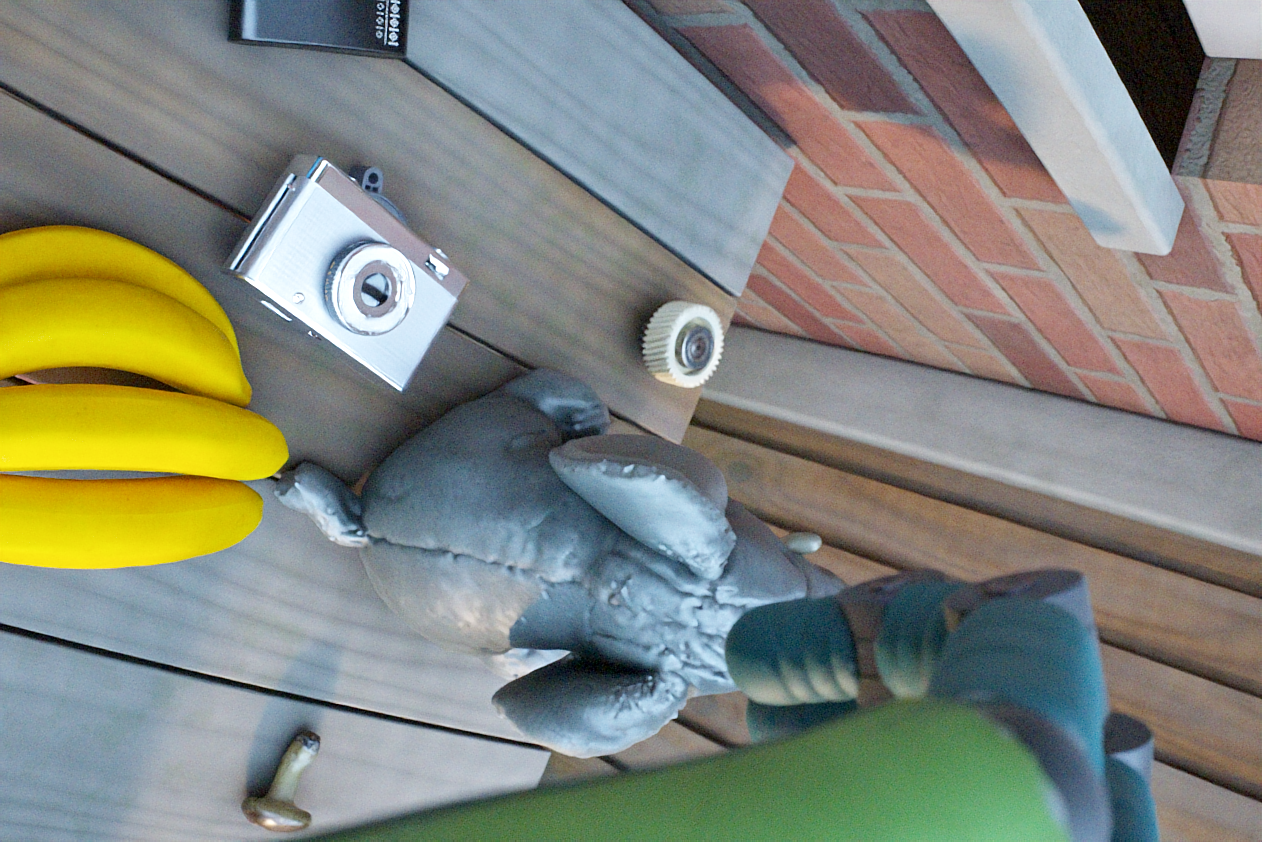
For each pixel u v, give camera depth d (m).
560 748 0.506
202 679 0.559
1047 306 0.906
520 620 0.543
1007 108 0.548
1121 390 1.036
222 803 0.580
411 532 0.548
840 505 1.308
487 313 0.636
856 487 1.299
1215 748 0.958
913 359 1.263
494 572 0.535
